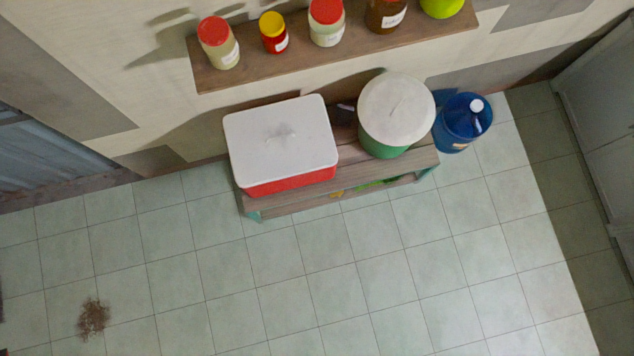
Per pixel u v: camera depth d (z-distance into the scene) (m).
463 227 2.600
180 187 2.655
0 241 2.592
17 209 2.632
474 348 2.461
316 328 2.486
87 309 2.509
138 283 2.540
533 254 2.566
